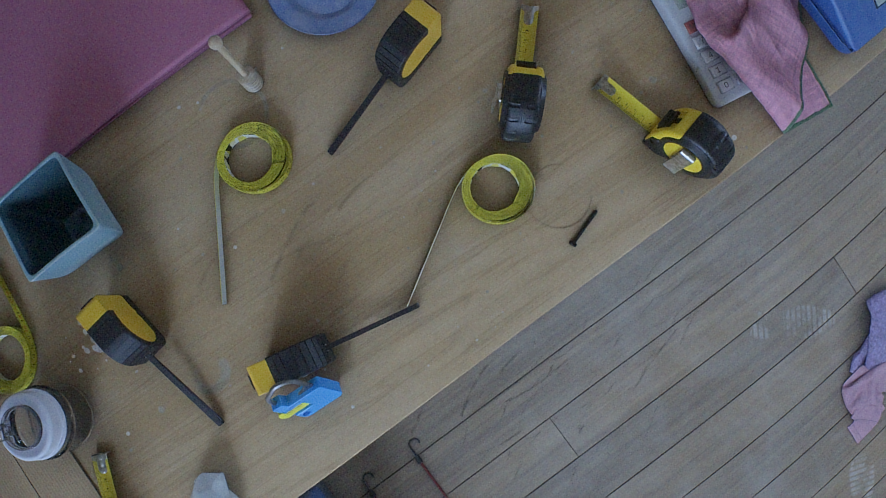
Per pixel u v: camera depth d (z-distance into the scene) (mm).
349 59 615
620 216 606
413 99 612
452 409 1489
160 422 598
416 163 609
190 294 604
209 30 602
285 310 603
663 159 609
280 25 617
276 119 612
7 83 601
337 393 577
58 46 602
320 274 605
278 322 603
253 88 605
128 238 607
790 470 1478
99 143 612
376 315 602
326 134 611
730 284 1501
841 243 1504
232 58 544
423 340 601
